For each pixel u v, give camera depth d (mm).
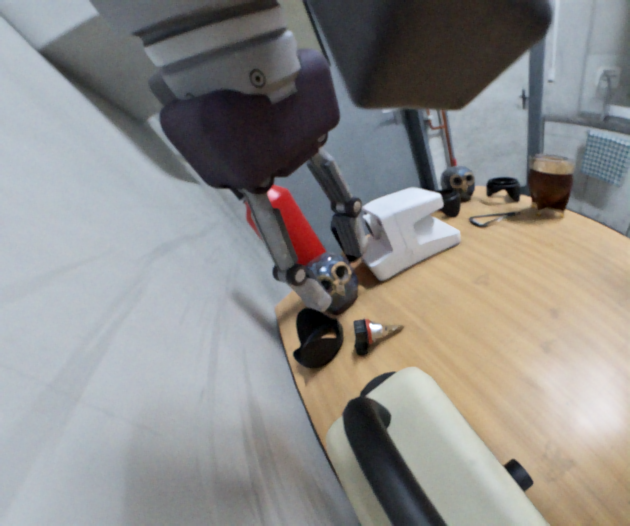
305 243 207
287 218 165
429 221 250
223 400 116
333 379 233
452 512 72
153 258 66
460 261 278
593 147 791
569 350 208
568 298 233
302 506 139
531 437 185
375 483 51
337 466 84
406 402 87
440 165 901
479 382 208
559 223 301
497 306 238
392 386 91
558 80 559
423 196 212
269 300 377
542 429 186
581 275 246
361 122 518
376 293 276
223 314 165
